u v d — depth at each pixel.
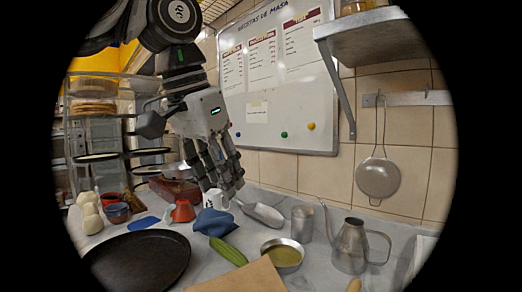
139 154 1.146
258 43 0.718
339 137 0.551
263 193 0.753
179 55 0.199
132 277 0.386
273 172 0.753
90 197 0.760
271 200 0.726
